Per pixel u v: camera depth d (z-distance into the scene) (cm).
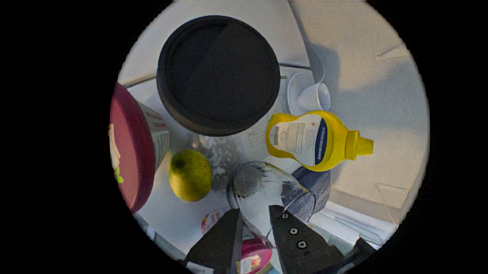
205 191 10.5
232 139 19.0
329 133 12.4
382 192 28.7
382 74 21.3
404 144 20.5
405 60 13.5
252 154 21.6
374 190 31.9
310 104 24.1
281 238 5.8
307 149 15.0
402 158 21.4
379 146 28.6
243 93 6.1
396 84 18.7
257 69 6.5
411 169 18.4
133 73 7.6
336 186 49.2
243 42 5.7
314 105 23.4
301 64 30.4
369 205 31.9
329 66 34.9
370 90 26.5
